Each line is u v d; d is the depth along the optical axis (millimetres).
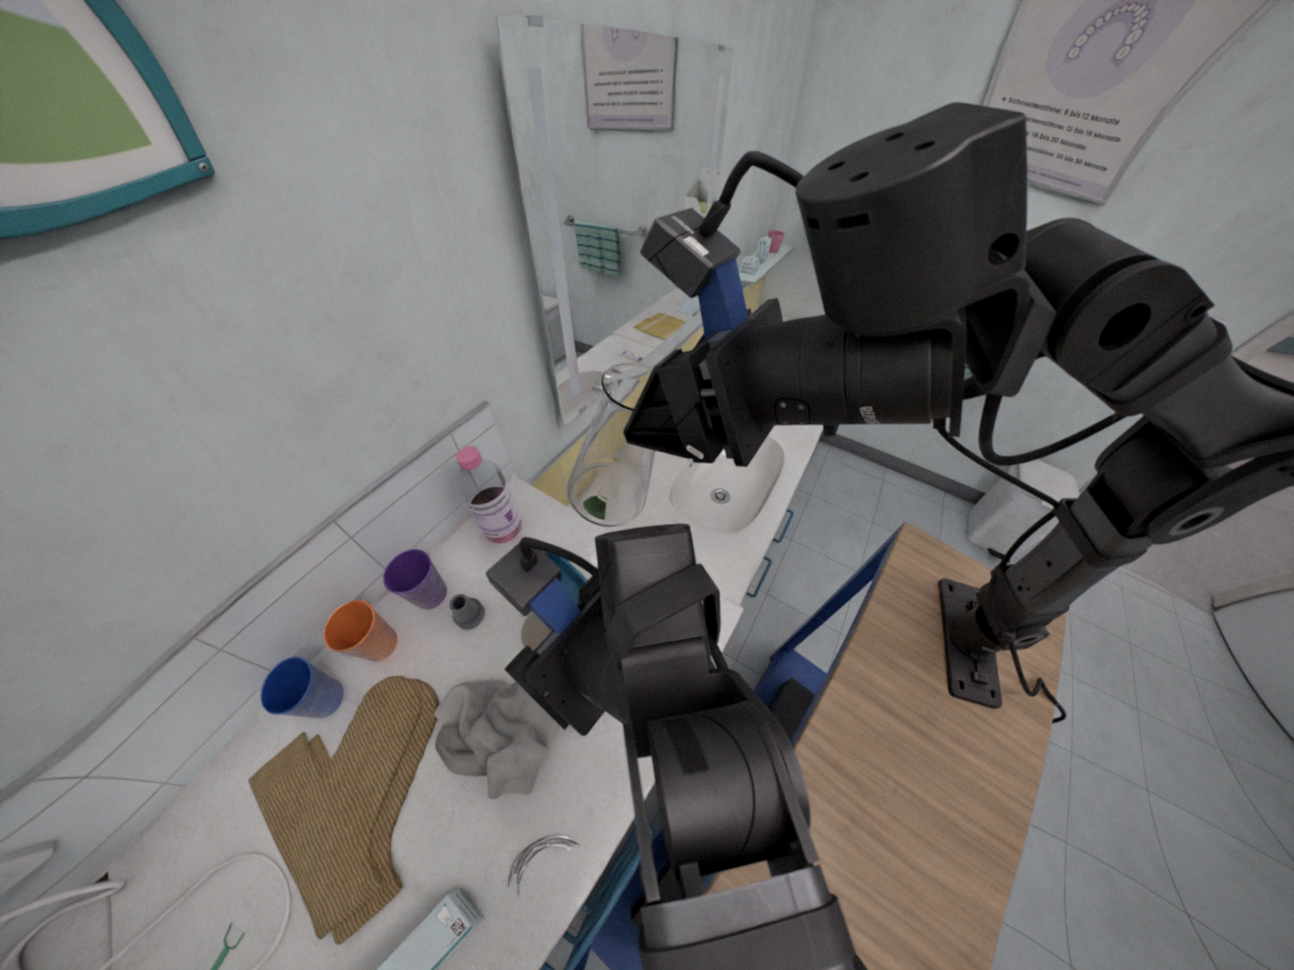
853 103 1070
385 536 539
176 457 298
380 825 379
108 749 292
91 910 296
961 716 438
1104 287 114
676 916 92
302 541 433
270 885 327
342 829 366
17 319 178
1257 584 1124
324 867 339
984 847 340
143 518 288
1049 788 930
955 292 123
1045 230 141
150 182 201
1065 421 1259
